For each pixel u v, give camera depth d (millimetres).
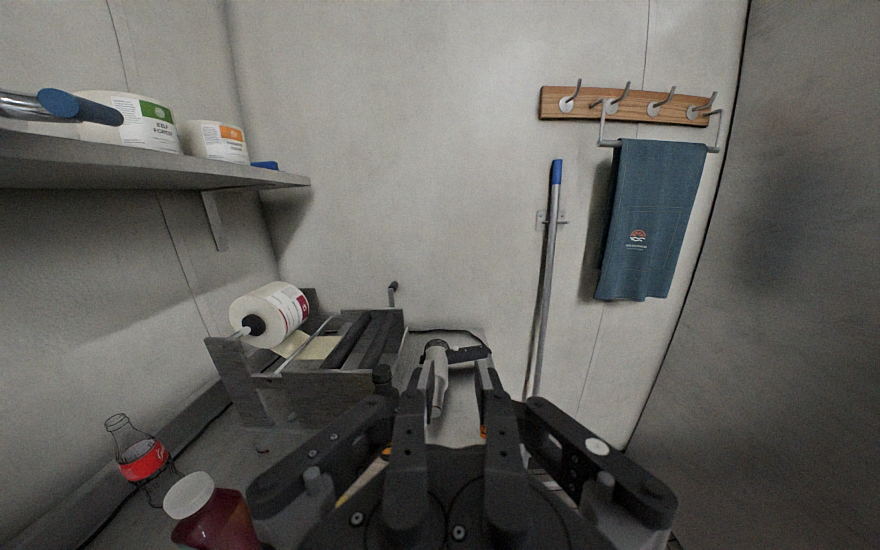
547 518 54
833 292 388
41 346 246
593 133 606
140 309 374
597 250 720
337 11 516
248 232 634
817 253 414
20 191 228
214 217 525
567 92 560
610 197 609
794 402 451
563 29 523
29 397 232
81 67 271
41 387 243
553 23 519
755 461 522
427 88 579
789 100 429
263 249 692
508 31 530
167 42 386
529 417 99
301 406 397
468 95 583
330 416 404
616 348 848
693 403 727
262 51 545
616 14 504
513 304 789
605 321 806
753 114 512
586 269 743
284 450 388
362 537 51
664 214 604
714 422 650
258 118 602
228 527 202
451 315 807
